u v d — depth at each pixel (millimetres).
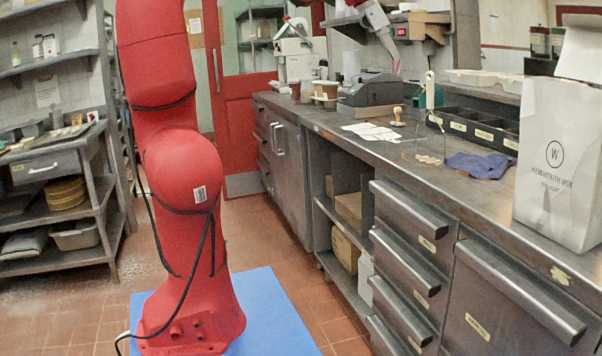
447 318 866
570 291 487
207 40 2826
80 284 2160
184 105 590
